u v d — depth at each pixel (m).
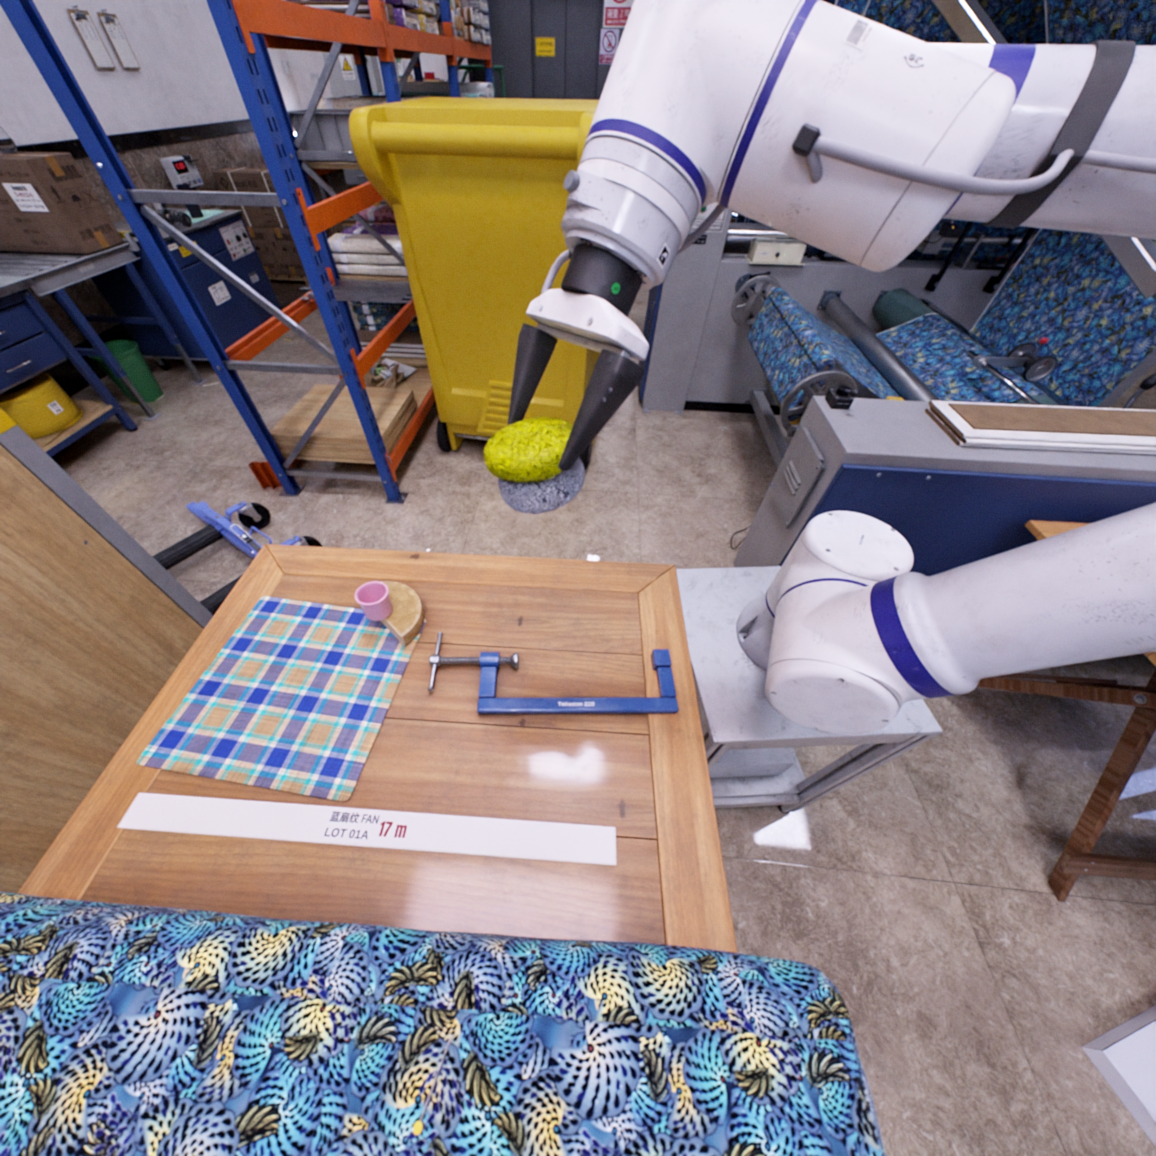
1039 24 1.582
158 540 1.956
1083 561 0.400
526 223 1.541
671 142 0.285
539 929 0.462
